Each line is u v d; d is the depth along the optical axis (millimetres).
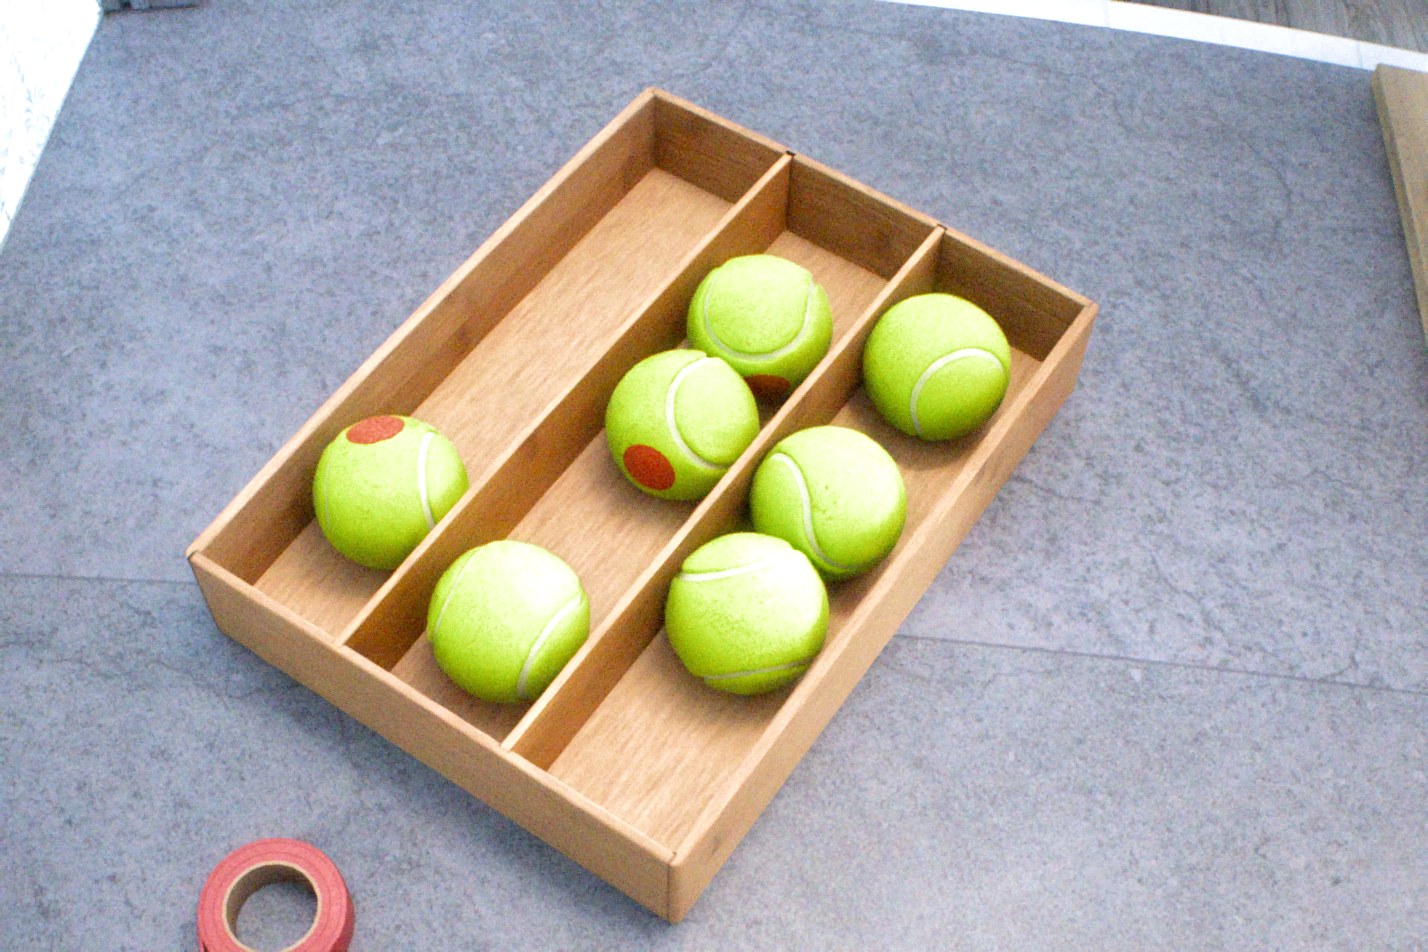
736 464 718
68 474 795
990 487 760
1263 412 802
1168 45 905
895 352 737
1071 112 881
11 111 832
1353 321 825
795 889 710
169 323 829
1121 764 730
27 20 828
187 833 723
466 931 705
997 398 748
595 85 889
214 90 895
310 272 839
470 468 781
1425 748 733
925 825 721
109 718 744
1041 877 711
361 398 746
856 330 745
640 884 688
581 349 807
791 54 897
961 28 907
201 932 686
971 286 788
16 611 766
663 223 838
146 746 739
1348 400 806
